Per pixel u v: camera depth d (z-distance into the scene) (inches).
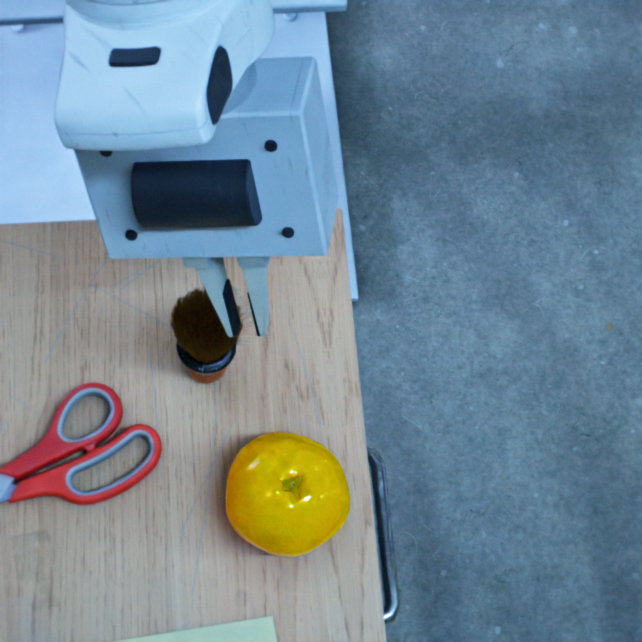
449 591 63.06
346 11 73.57
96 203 25.53
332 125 70.50
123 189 25.19
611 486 65.52
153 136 20.95
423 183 70.33
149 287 36.02
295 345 35.81
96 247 36.28
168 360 35.36
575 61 73.76
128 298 35.86
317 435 35.01
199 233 25.73
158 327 35.65
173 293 36.02
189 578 33.44
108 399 34.43
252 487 31.73
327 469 32.14
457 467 65.18
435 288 68.33
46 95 69.67
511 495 64.93
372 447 65.16
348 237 68.36
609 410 66.88
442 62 72.98
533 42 73.95
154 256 26.32
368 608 33.57
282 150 24.05
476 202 70.22
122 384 35.03
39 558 33.28
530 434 66.09
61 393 34.80
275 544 31.92
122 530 33.71
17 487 33.43
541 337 67.91
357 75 72.23
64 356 35.15
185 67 21.07
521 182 70.86
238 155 24.26
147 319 35.70
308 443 32.47
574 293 68.91
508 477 65.23
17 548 33.32
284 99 23.76
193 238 25.84
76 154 24.73
